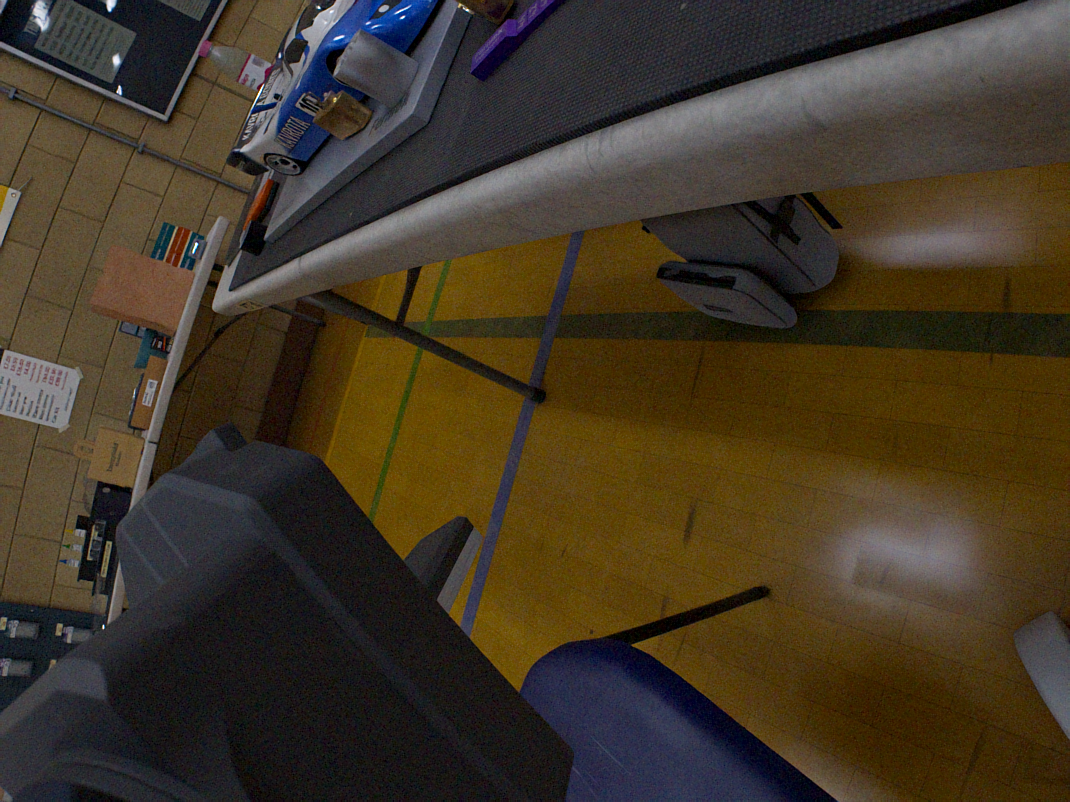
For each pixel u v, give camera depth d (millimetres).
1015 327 648
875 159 133
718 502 951
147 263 2015
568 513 1218
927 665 631
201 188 2612
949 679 605
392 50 314
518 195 225
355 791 78
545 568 1226
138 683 62
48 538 2322
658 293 1189
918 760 599
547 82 213
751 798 341
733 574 891
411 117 305
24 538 2254
